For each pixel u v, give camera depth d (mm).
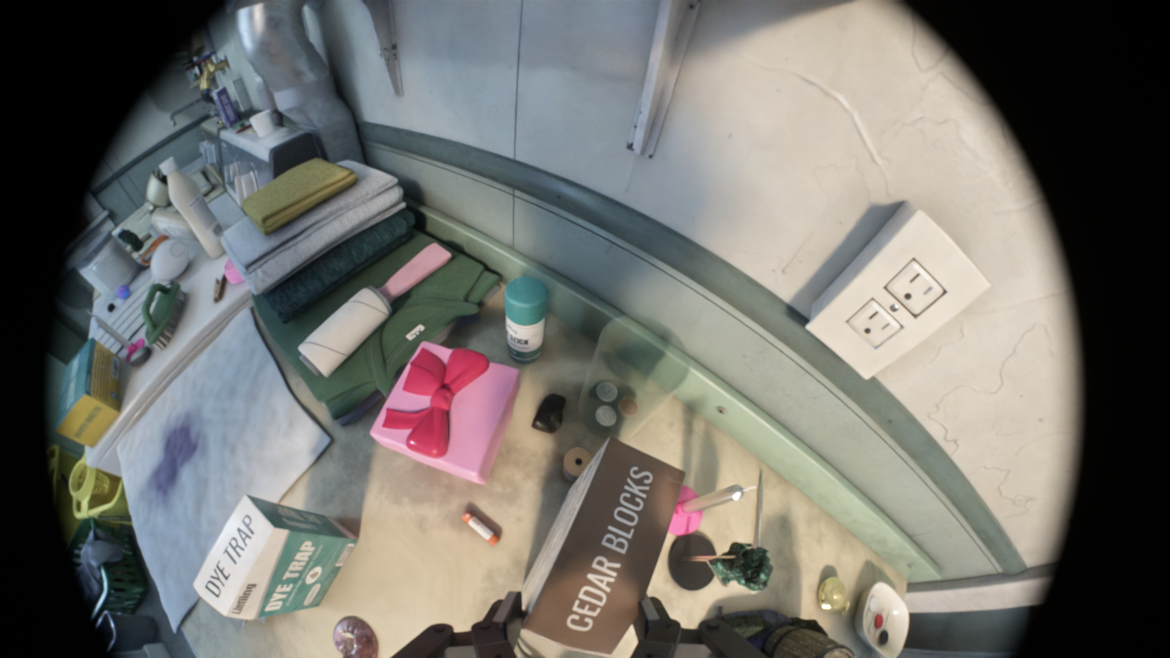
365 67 256
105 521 573
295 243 256
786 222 178
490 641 97
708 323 291
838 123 110
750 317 250
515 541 279
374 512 270
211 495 233
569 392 362
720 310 272
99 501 487
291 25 167
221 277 368
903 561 270
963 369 135
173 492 217
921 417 184
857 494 279
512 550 275
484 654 83
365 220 311
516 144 262
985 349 114
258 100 455
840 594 260
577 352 391
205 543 208
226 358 313
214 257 384
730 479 335
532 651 232
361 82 280
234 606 118
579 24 144
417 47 209
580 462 285
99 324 191
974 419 142
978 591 181
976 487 162
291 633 196
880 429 224
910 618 785
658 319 330
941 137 71
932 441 182
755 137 150
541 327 322
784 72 108
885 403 201
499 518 287
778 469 339
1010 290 82
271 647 183
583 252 325
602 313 353
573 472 275
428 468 300
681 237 241
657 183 220
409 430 228
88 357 178
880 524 269
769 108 130
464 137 286
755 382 301
